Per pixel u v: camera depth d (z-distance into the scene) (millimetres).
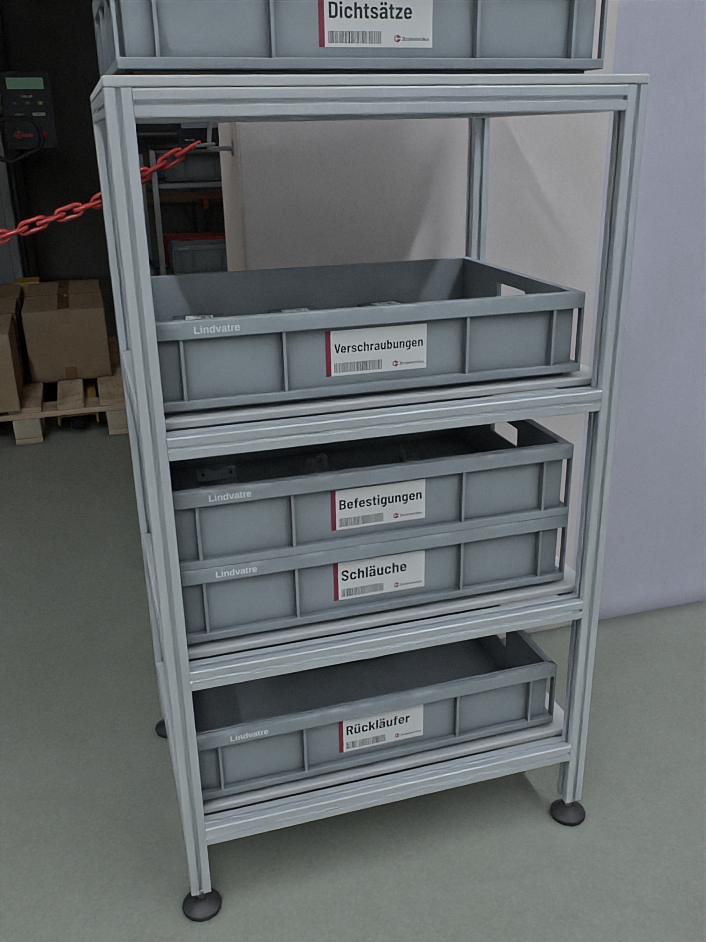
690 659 1941
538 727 1465
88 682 1904
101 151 1344
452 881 1381
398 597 1301
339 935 1292
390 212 1620
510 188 1671
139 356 1020
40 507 2813
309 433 1125
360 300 1518
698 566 2140
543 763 1433
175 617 1148
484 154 1521
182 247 5039
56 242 7217
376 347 1156
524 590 1353
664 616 2114
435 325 1170
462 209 1658
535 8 1068
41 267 7248
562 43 1093
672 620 2096
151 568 1446
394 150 1583
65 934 1303
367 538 1238
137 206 964
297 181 1552
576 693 1402
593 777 1595
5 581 2347
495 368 1217
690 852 1426
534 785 1579
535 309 1191
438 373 1195
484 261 1588
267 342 1112
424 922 1310
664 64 1677
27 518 2733
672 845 1441
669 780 1584
